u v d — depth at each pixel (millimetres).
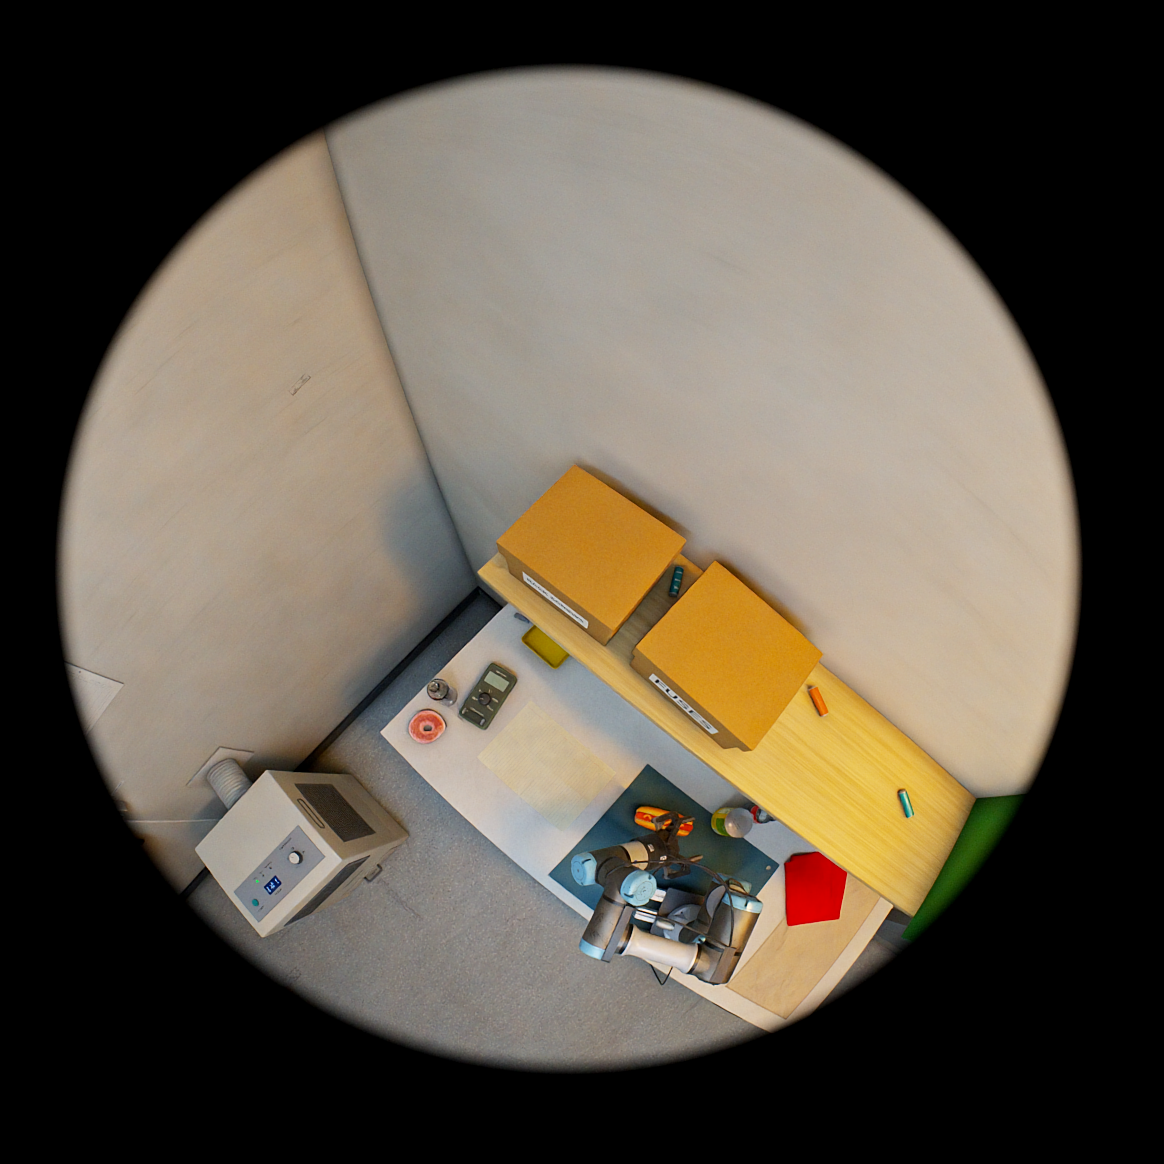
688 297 406
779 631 608
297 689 1530
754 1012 883
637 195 347
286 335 738
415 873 1789
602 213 387
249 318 651
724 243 335
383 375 1009
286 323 721
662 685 643
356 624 1606
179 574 848
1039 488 268
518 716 1238
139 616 797
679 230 352
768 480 516
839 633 614
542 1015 1520
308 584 1261
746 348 407
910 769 625
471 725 1224
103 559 652
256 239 556
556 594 649
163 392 597
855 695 678
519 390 743
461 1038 1445
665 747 1210
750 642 601
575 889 1052
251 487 897
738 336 403
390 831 1686
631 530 664
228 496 857
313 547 1187
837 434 403
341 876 1284
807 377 382
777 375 405
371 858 1496
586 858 774
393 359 992
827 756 640
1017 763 467
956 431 304
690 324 430
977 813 564
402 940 1649
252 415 791
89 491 561
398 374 1038
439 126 392
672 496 674
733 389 456
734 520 613
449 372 859
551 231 444
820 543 524
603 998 1563
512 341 653
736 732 554
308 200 574
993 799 548
